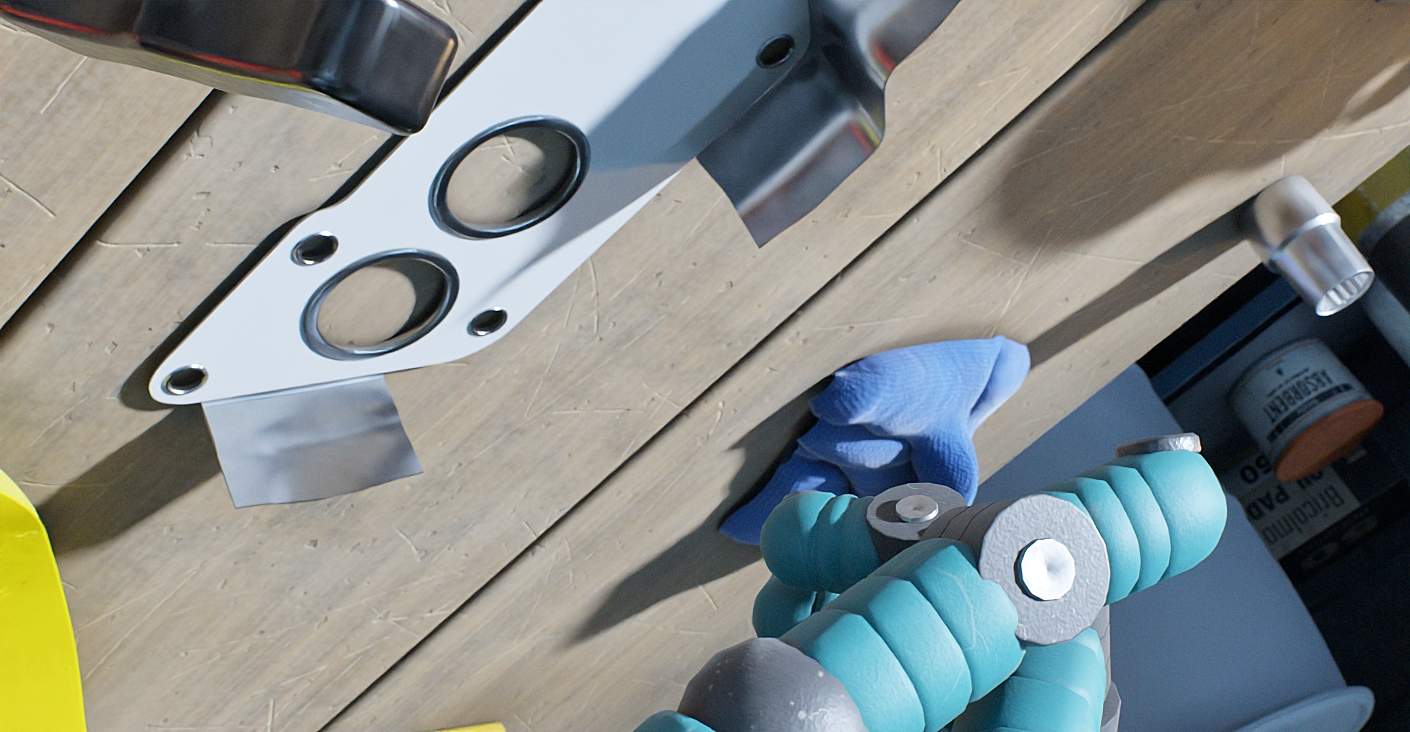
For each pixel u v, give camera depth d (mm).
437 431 494
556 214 435
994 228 546
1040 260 577
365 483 432
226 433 428
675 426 556
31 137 344
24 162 348
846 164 421
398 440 444
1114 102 518
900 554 161
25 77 332
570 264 454
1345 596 2770
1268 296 2272
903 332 574
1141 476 164
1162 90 525
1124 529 161
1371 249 1039
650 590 645
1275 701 1765
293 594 530
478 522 546
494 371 483
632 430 544
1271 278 2695
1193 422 2413
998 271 570
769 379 558
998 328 603
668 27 399
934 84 469
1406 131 625
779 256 502
